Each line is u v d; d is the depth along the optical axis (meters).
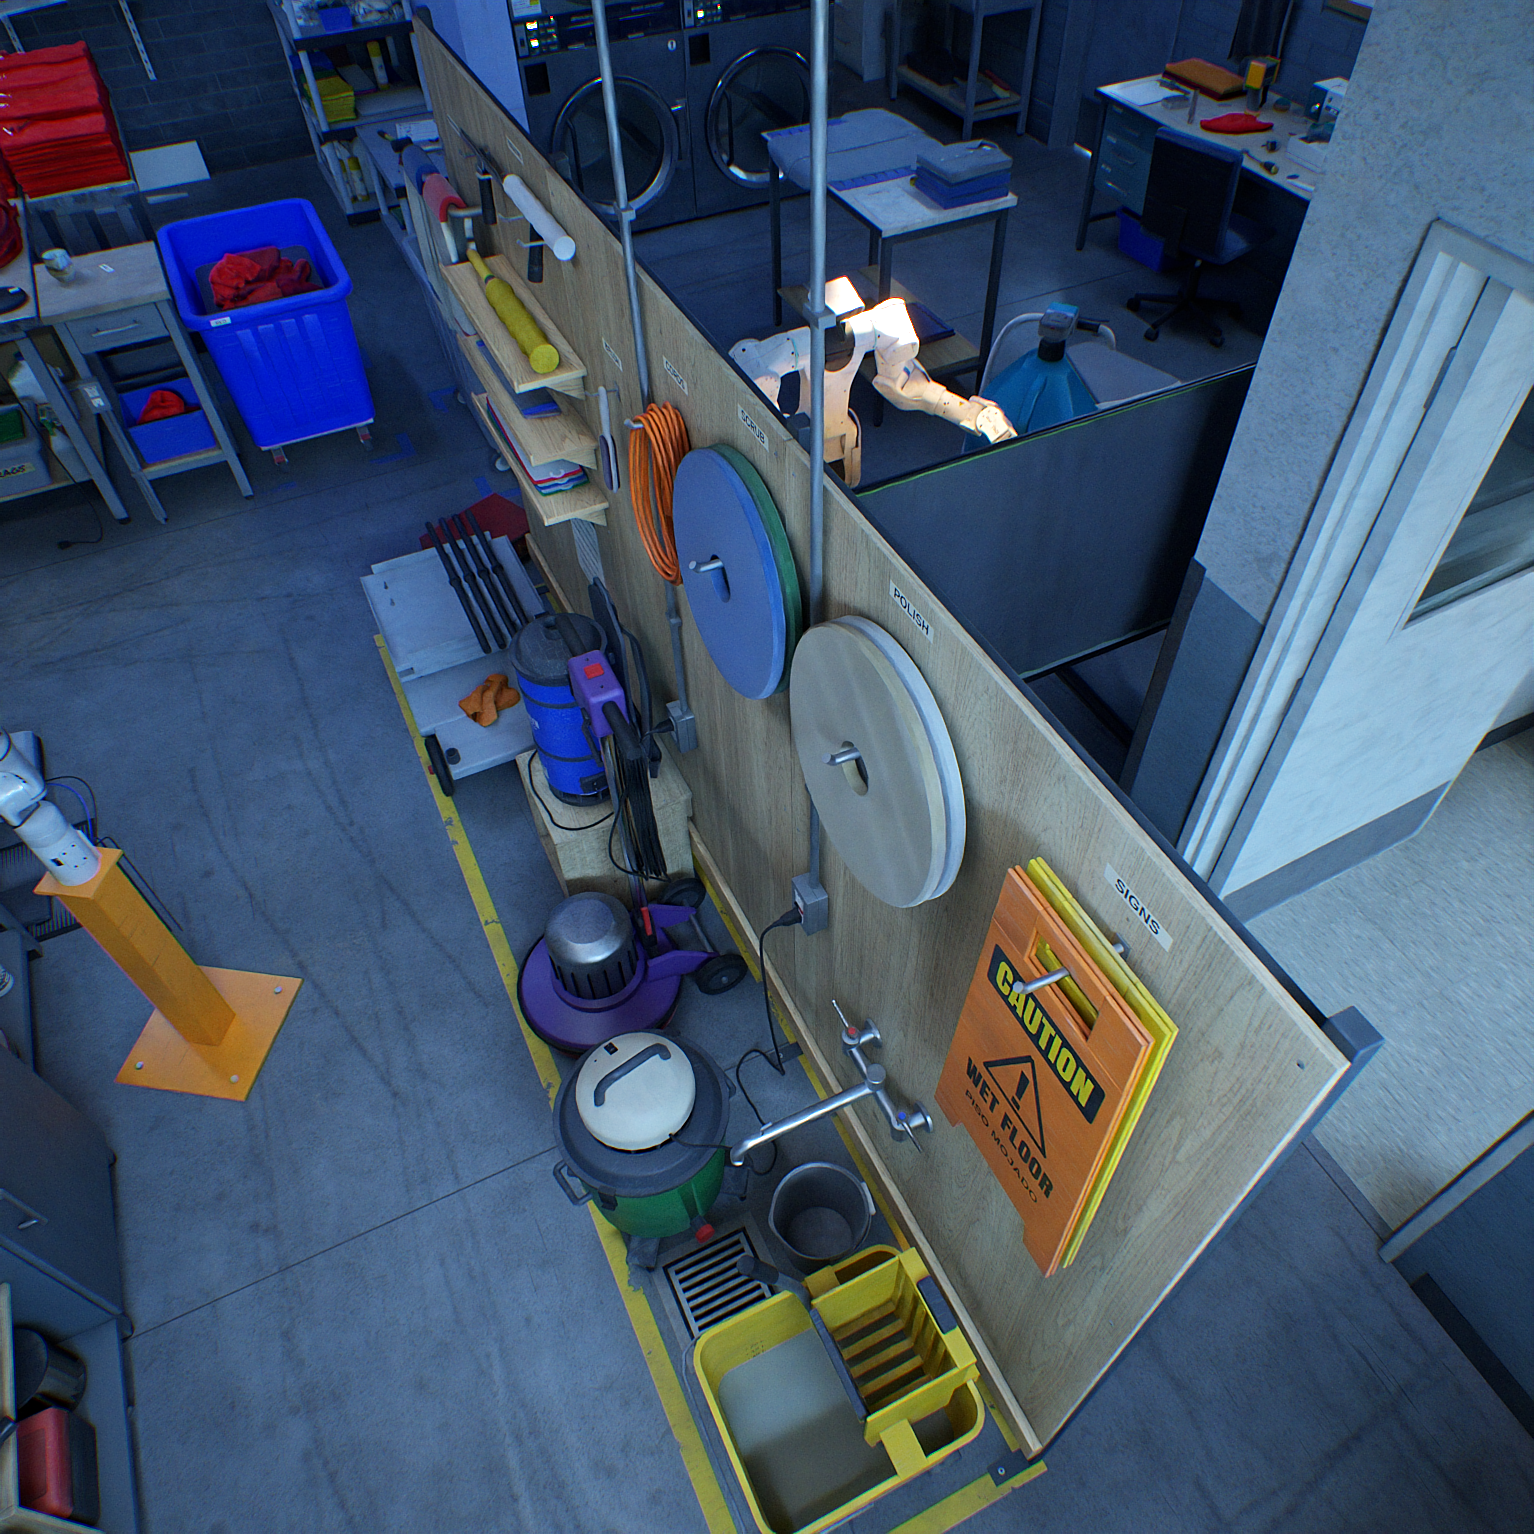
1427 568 2.280
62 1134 2.619
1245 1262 2.712
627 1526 2.395
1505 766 3.696
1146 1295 1.532
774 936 2.834
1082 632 2.872
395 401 5.269
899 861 1.590
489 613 3.767
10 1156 2.343
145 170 6.817
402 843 3.584
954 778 1.452
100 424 5.197
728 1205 2.825
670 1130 2.380
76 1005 3.233
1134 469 2.523
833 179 4.625
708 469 1.806
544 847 3.490
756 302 5.808
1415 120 1.680
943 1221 2.332
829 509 1.575
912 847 1.535
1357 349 1.908
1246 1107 1.144
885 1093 2.205
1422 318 1.798
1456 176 1.654
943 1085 1.713
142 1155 2.942
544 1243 2.775
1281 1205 2.797
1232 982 1.089
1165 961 1.187
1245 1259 2.717
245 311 4.316
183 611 4.334
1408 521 2.115
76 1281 2.419
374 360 5.514
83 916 2.651
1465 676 2.791
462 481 4.845
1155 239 5.806
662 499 2.327
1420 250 1.744
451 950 3.324
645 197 6.170
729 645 1.976
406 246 4.656
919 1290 2.127
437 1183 2.877
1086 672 4.016
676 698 2.900
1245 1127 1.159
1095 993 1.188
